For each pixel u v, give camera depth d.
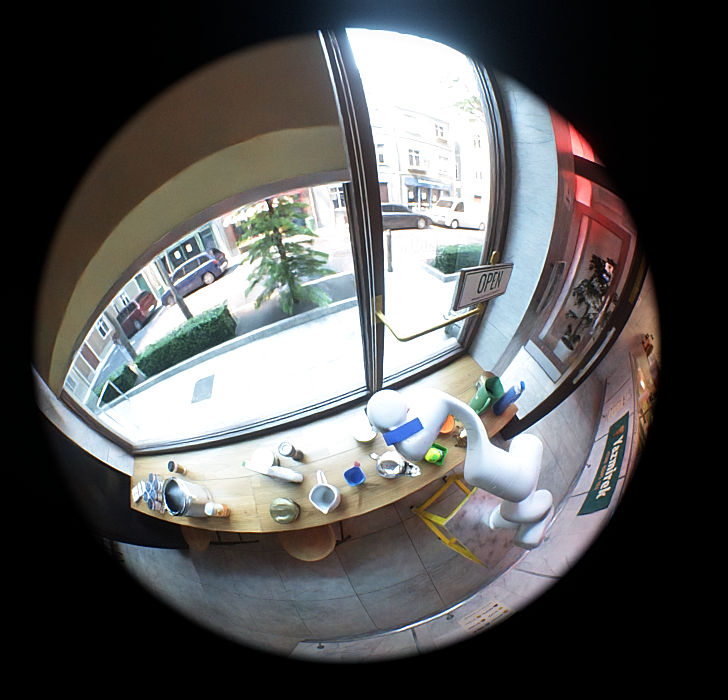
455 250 2.894
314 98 0.090
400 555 0.670
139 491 0.345
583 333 1.183
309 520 0.462
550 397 0.632
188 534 0.403
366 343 0.580
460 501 0.878
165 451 0.612
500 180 0.278
